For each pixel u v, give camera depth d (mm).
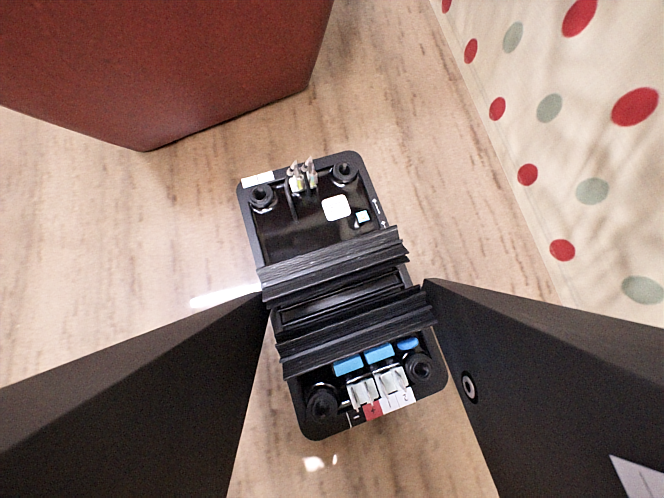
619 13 87
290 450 113
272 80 134
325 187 129
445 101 162
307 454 113
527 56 122
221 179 143
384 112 158
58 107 93
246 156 147
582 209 113
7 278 126
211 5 87
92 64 86
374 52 169
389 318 85
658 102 83
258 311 88
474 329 59
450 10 164
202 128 145
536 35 115
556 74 111
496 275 136
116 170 142
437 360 108
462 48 162
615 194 100
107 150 144
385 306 84
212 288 129
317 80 162
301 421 101
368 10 177
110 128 114
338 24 173
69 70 84
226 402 61
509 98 137
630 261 100
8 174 139
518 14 121
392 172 148
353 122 155
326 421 101
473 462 115
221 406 59
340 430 101
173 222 136
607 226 105
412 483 112
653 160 87
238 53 109
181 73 105
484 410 57
